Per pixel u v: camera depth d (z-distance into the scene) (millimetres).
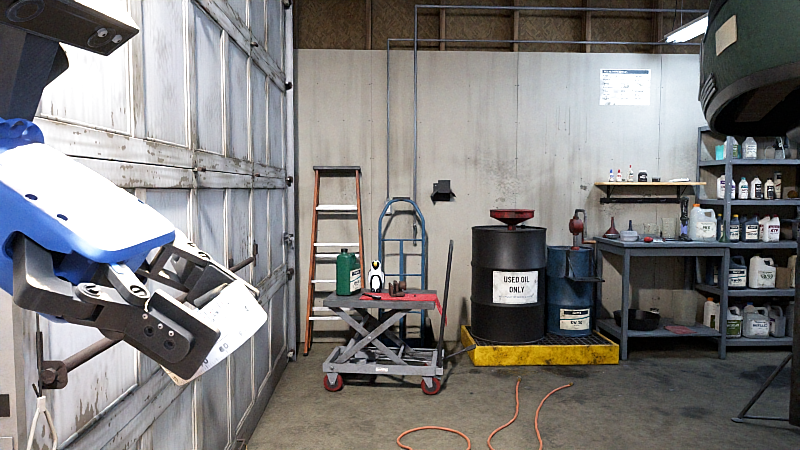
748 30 1267
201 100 2091
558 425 3022
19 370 916
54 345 1129
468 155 4577
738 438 2869
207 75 2166
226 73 2399
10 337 900
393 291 3615
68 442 1169
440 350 3404
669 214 4687
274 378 3541
